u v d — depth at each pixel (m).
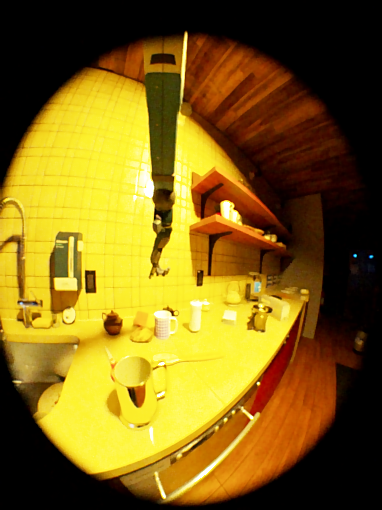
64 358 0.379
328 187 1.223
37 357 0.298
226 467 0.396
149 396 0.194
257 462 0.376
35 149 0.296
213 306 1.011
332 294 2.429
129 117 0.580
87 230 0.552
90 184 0.529
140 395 0.179
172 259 0.850
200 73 0.513
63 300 0.490
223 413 0.238
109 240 0.624
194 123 0.871
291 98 0.475
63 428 0.107
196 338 0.557
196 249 0.957
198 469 0.247
